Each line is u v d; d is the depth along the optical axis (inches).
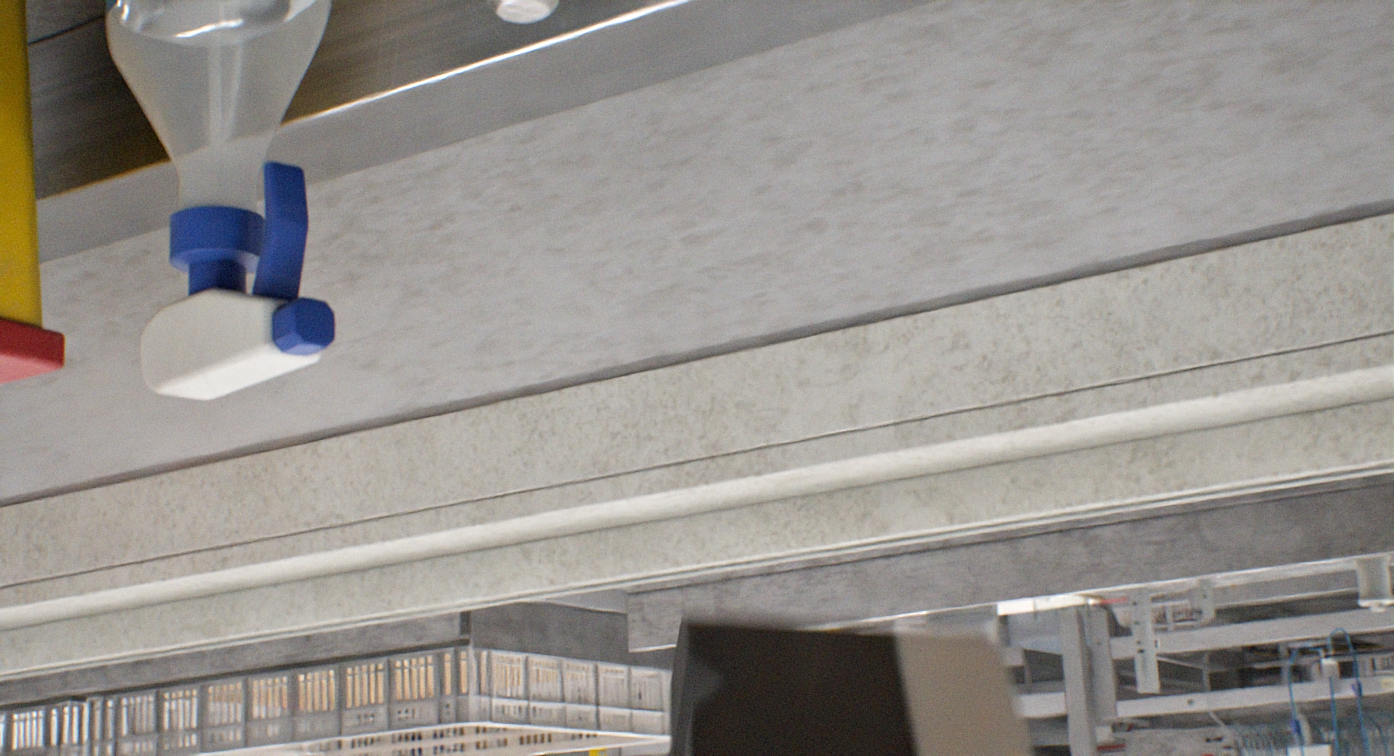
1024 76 30.89
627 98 34.81
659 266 33.86
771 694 3.59
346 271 37.56
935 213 31.29
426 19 34.04
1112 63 30.17
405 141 36.27
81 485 40.30
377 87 34.36
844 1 31.59
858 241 31.93
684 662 3.75
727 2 31.41
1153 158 29.57
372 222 37.43
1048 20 30.85
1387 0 28.17
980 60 31.34
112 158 37.57
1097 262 29.74
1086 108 30.26
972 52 31.44
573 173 35.15
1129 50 30.06
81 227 39.79
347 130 35.65
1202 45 29.47
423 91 34.15
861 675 3.67
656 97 34.49
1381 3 28.20
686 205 33.78
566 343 34.60
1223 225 28.84
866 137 32.18
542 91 34.40
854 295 31.80
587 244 34.73
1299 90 28.60
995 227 30.71
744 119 33.46
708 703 3.55
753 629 3.77
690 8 31.55
